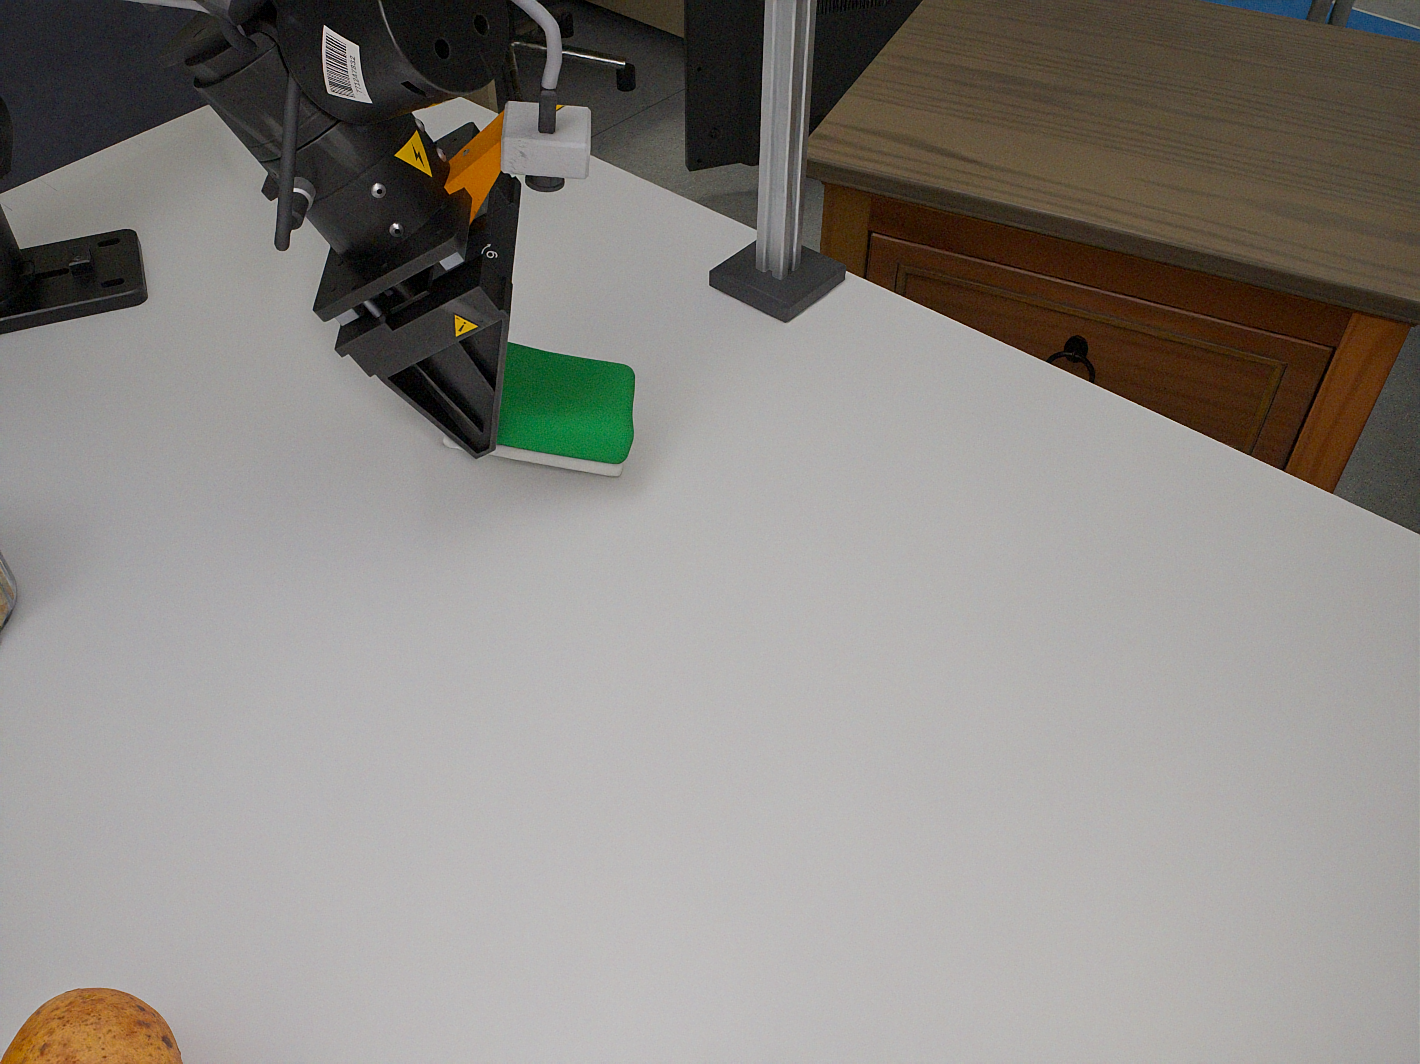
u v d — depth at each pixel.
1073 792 0.523
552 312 0.756
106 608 0.591
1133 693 0.559
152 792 0.521
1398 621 0.589
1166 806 0.519
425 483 0.652
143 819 0.512
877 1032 0.452
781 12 0.657
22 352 0.728
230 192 0.851
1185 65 1.052
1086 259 0.920
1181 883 0.494
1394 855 0.503
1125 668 0.569
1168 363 0.954
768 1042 0.450
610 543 0.622
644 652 0.574
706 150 2.268
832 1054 0.447
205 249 0.803
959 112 0.990
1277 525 0.634
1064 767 0.532
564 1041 0.449
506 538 0.624
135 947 0.473
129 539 0.622
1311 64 1.057
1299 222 0.882
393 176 0.515
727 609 0.593
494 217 0.592
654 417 0.689
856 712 0.552
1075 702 0.556
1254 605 0.596
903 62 1.051
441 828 0.510
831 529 0.630
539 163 0.522
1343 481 1.820
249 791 0.521
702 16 2.094
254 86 0.478
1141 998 0.461
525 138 0.516
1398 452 1.865
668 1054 0.446
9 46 1.578
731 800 0.520
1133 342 0.955
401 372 0.559
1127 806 0.519
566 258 0.797
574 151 0.519
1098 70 1.044
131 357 0.724
